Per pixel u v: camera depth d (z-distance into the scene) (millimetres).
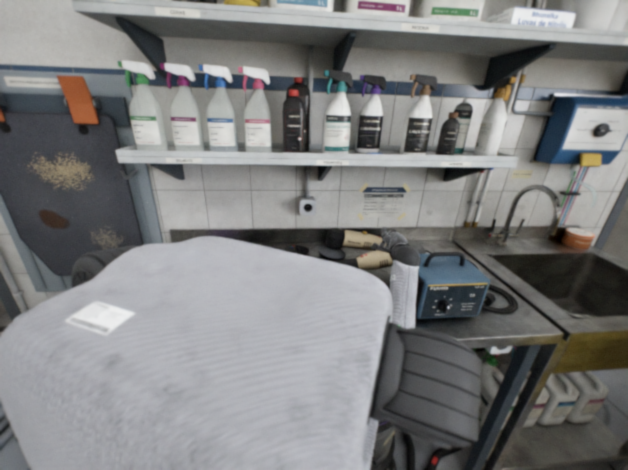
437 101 1169
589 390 1293
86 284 357
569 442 1292
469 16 839
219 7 727
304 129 1027
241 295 345
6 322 2040
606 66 1177
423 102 955
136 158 884
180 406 217
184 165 1177
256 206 1280
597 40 845
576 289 1413
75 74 994
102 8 705
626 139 1319
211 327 289
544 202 1416
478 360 299
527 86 1179
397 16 772
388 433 1108
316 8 800
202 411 213
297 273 405
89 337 271
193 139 935
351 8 815
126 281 360
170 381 232
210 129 918
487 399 1276
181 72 870
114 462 226
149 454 210
